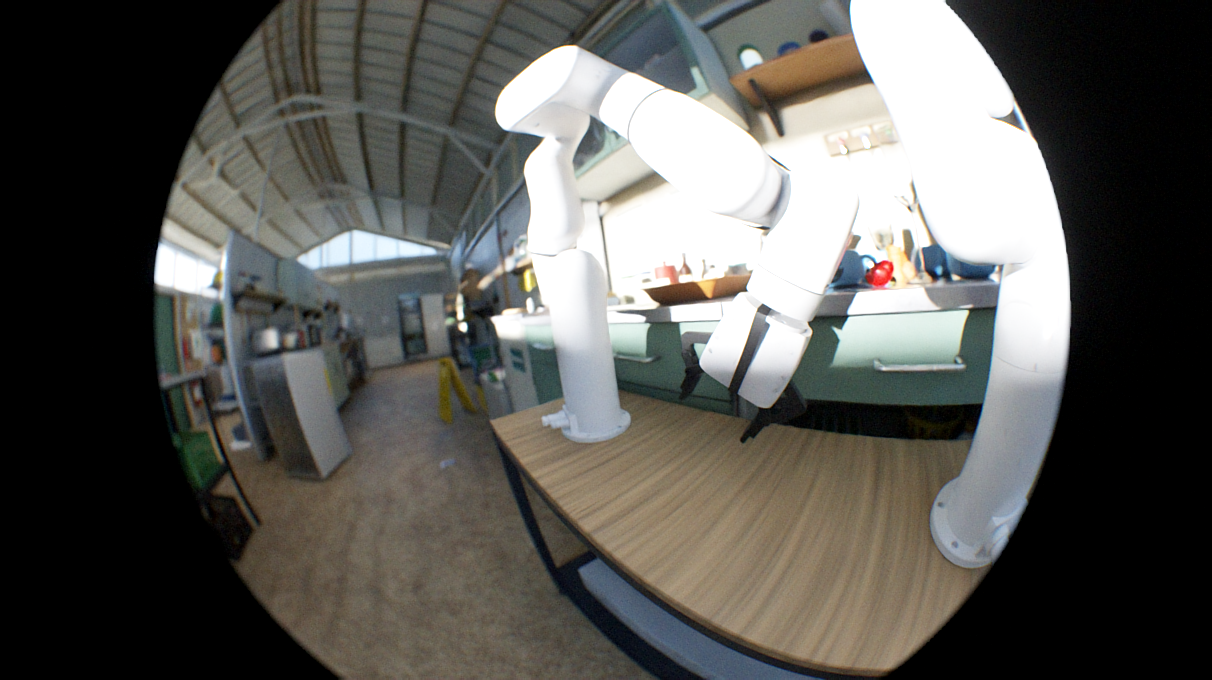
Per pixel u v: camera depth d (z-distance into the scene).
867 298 0.236
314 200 3.168
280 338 1.140
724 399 0.440
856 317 0.262
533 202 0.408
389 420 2.051
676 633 0.260
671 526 0.203
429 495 1.029
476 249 4.052
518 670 0.226
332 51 0.758
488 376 1.957
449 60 1.570
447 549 0.684
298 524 0.418
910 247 0.434
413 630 0.253
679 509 0.225
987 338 0.101
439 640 0.256
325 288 3.223
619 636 0.312
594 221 1.487
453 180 3.831
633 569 0.157
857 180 0.520
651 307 0.540
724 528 0.185
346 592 0.254
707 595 0.117
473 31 1.297
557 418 0.440
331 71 1.016
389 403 2.594
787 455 0.265
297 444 0.813
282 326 1.616
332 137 2.065
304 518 0.484
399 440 1.644
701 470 0.285
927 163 0.063
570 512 0.240
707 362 0.288
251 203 1.495
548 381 1.000
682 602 0.116
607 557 0.189
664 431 0.403
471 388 3.171
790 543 0.140
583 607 0.416
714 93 0.567
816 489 0.190
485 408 2.232
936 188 0.063
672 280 0.992
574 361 0.407
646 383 0.589
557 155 0.391
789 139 0.648
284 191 2.152
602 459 0.346
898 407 0.482
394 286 6.098
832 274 0.185
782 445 0.288
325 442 1.032
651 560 0.165
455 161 3.322
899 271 0.287
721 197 0.180
